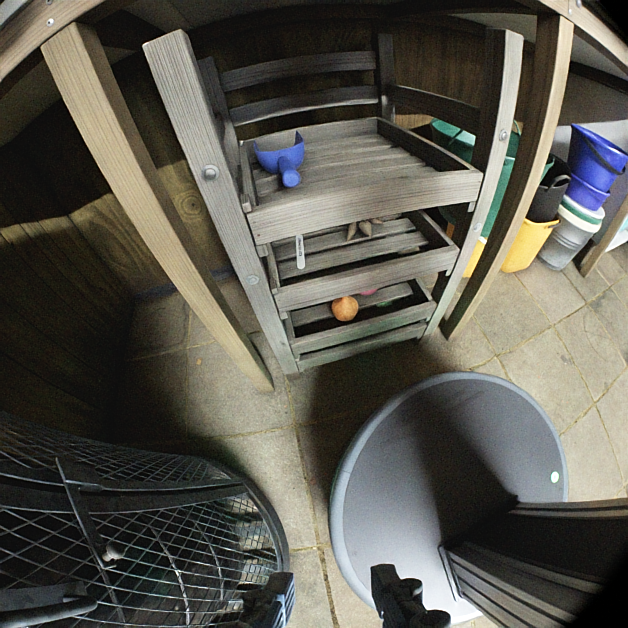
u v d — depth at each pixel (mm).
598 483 243
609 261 658
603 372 430
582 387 450
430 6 247
